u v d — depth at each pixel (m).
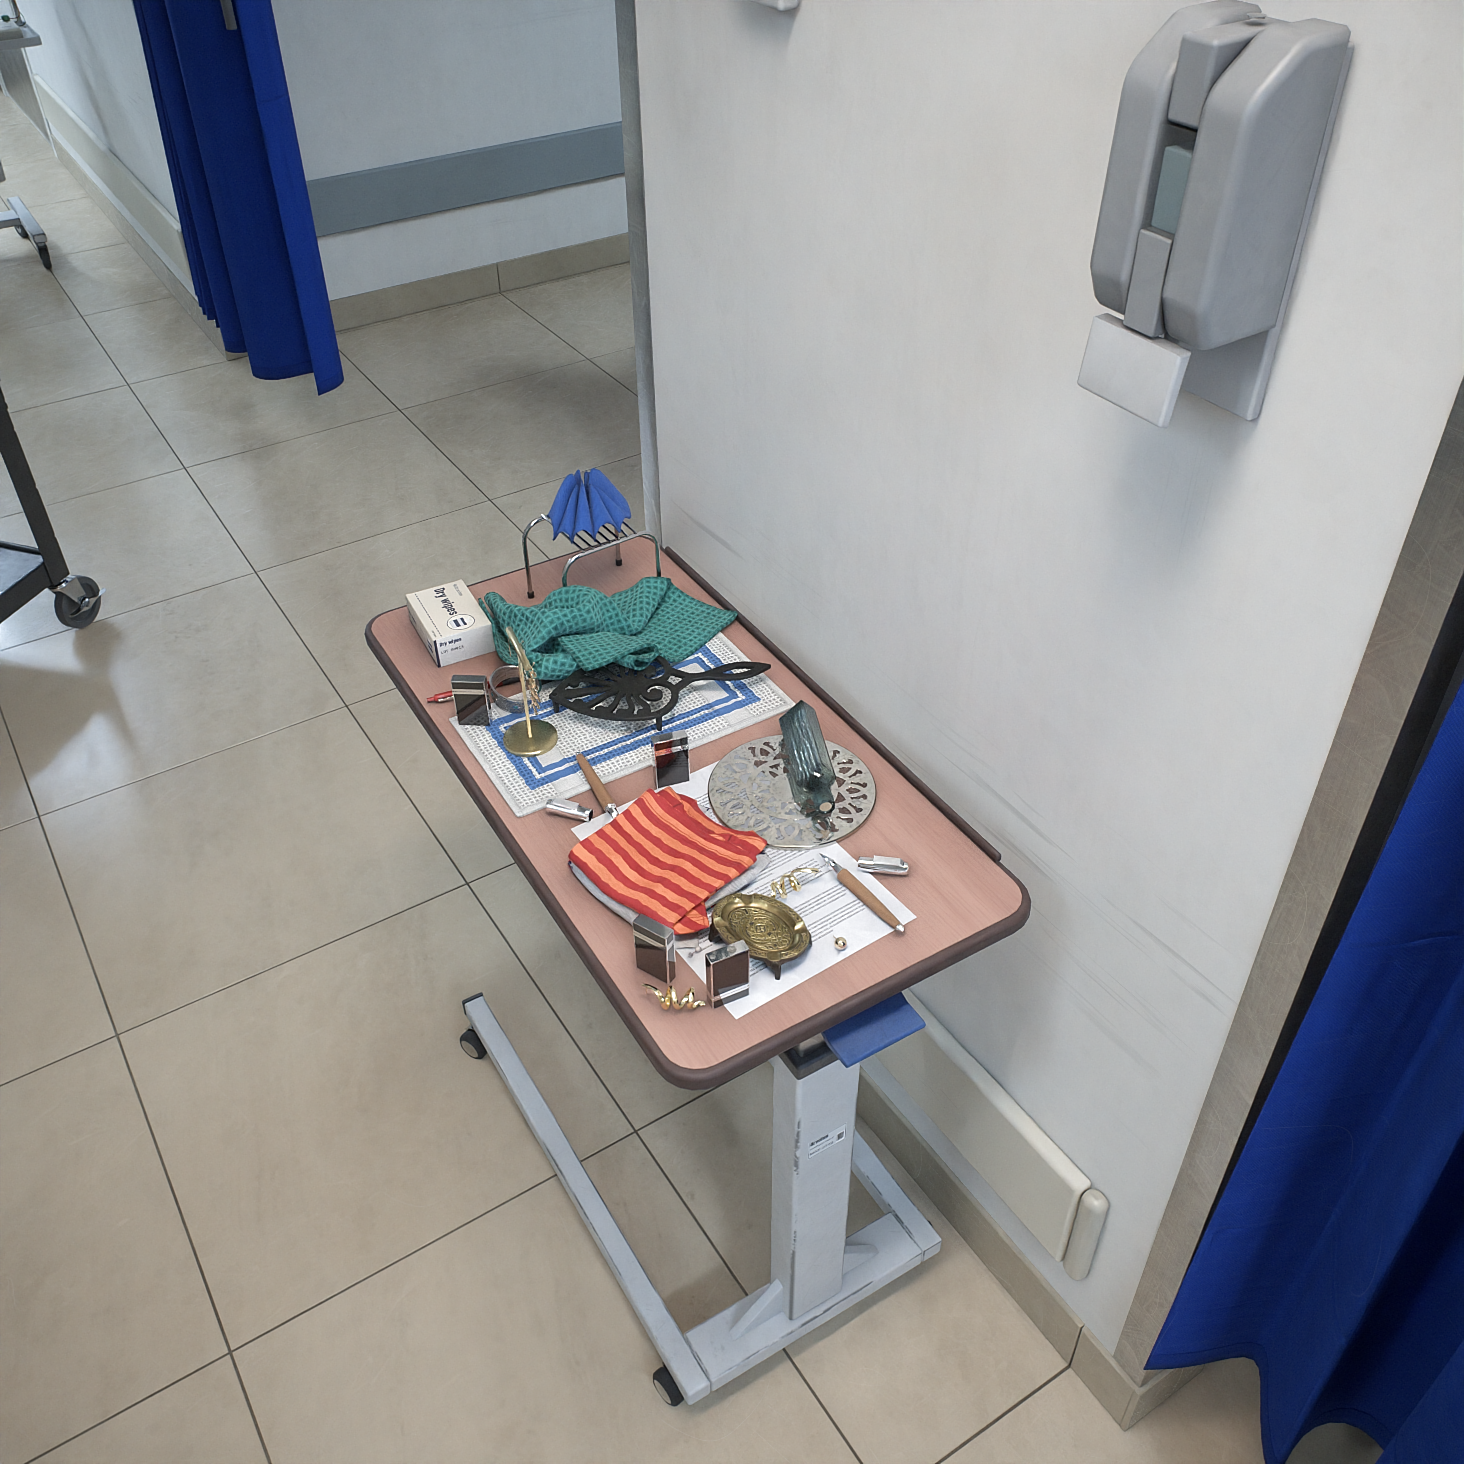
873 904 1.283
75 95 4.731
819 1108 1.405
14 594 2.764
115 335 4.216
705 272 1.534
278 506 3.392
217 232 3.429
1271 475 0.968
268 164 3.201
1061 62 0.997
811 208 1.321
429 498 3.415
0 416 2.637
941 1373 1.707
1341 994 1.113
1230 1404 1.673
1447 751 0.947
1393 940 1.078
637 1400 1.685
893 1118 1.898
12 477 2.695
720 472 1.673
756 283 1.452
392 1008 2.164
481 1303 1.784
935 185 1.159
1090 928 1.351
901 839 1.367
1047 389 1.131
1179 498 1.050
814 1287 1.646
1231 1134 1.272
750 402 1.551
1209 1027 1.247
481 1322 1.764
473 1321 1.765
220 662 2.887
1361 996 1.119
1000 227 1.111
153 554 3.224
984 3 1.040
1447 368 0.828
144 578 3.144
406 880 2.383
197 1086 2.053
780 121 1.314
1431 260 0.812
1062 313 1.086
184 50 3.012
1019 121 1.052
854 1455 1.633
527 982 2.202
